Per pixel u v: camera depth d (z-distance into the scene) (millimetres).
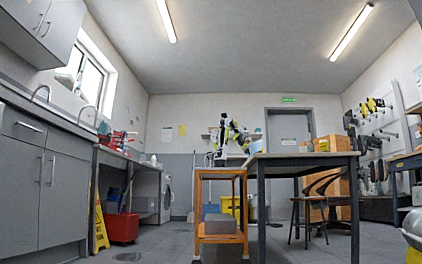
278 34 2725
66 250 1214
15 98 798
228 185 4010
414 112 2188
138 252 1669
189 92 4461
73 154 1315
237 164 4101
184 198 3970
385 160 2403
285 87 4214
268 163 1284
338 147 3053
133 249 1748
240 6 2275
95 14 2245
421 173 2190
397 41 2508
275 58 3273
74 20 1561
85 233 1373
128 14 2318
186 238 2369
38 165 992
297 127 4496
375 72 3128
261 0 2176
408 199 2208
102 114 2685
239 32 2716
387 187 2695
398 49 2514
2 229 708
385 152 2779
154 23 2509
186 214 3896
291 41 2850
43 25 1218
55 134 1140
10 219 764
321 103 4360
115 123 3055
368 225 2473
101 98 2920
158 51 3086
